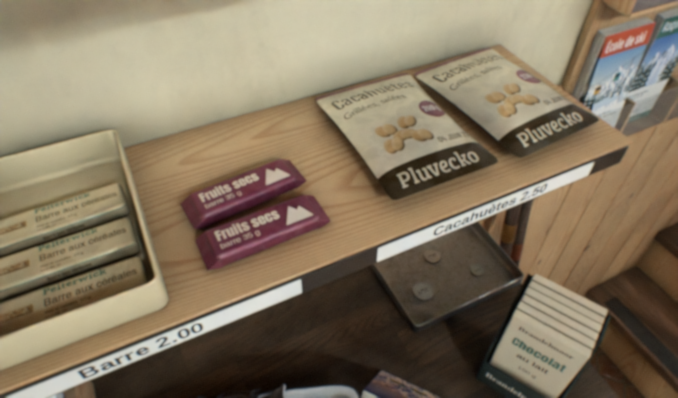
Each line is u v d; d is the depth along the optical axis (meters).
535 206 1.020
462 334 0.718
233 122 0.532
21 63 0.410
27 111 0.437
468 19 0.602
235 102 0.529
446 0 0.567
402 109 0.501
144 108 0.486
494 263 0.802
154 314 0.373
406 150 0.465
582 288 1.563
